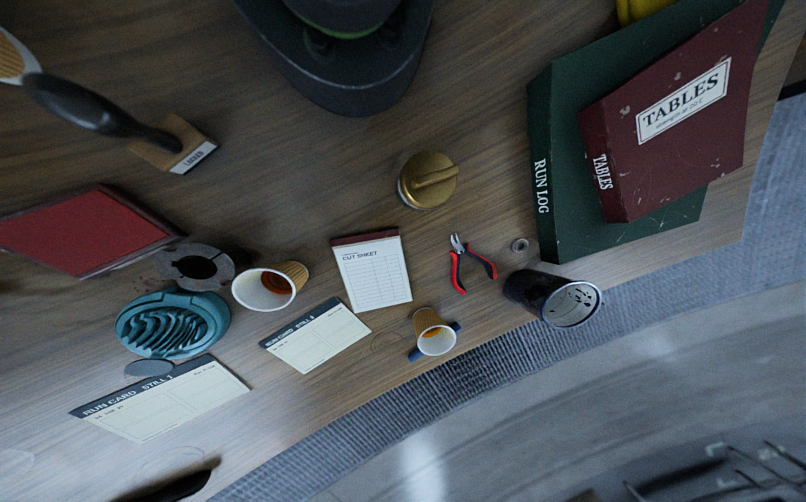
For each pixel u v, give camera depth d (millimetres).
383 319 300
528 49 223
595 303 255
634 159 228
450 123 230
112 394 262
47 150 190
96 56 179
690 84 212
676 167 240
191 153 187
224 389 287
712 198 326
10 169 192
